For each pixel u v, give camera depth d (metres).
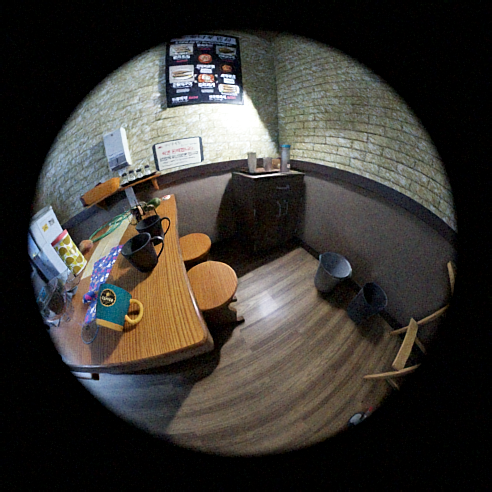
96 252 0.406
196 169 0.951
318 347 0.637
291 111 0.807
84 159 0.410
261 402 0.407
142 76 0.278
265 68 0.563
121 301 0.189
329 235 1.058
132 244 0.321
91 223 0.673
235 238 1.572
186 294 0.269
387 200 0.508
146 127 0.581
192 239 0.931
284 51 0.351
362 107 0.340
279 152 1.196
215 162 0.991
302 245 1.418
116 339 0.159
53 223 0.349
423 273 0.328
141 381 0.423
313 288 1.017
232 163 1.063
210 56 0.358
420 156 0.191
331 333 0.691
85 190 0.529
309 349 0.641
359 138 0.495
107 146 0.439
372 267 0.727
